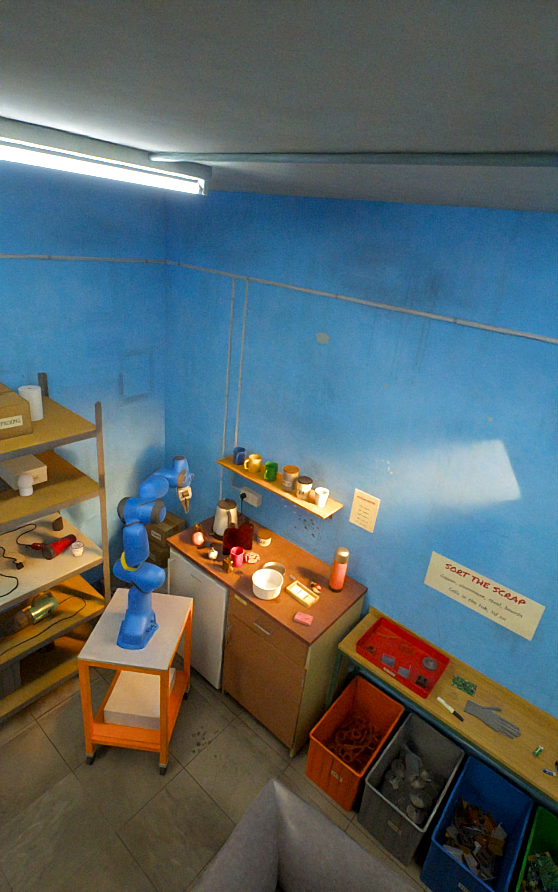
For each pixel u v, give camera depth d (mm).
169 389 3366
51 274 2533
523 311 1810
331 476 2616
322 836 1680
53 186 2398
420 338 2097
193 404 3235
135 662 2175
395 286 2111
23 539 2757
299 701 2420
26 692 2663
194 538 2785
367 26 400
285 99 651
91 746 2416
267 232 2484
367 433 2397
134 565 2203
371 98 599
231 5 392
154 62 561
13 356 2524
